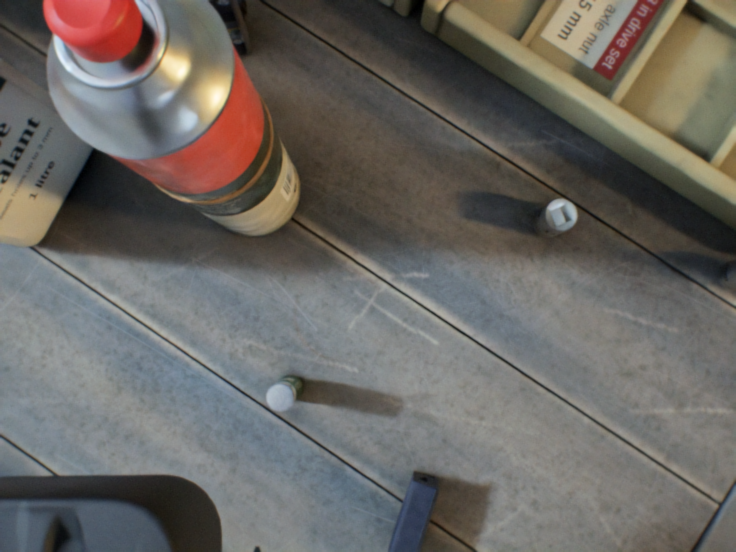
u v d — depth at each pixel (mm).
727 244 389
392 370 387
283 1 403
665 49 390
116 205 396
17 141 319
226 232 394
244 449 386
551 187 393
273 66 400
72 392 390
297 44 401
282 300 391
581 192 392
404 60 399
